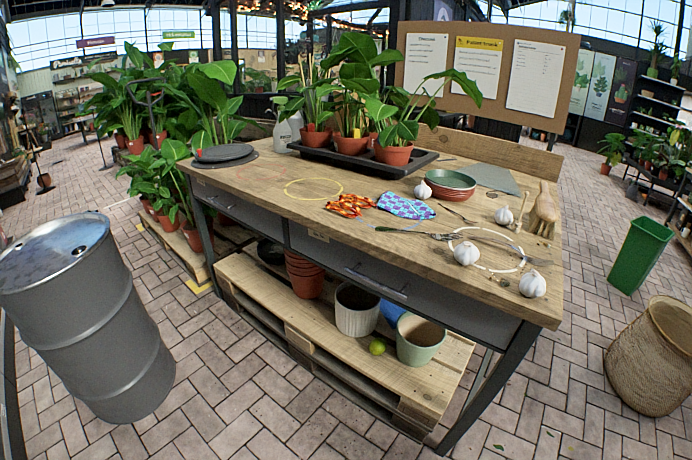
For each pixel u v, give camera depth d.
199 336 1.269
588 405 0.885
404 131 0.787
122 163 3.610
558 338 1.243
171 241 1.751
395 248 0.578
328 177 0.941
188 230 1.587
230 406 0.972
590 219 2.533
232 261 1.358
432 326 0.909
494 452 0.801
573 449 0.736
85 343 0.636
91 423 0.772
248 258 1.422
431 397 0.768
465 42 1.044
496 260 0.542
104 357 0.695
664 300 0.896
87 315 0.634
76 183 3.261
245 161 1.090
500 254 0.561
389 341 1.135
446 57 1.126
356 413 0.982
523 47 0.909
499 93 1.054
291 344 1.129
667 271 1.665
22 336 0.553
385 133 0.818
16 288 0.459
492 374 0.553
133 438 0.773
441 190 0.781
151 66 3.687
